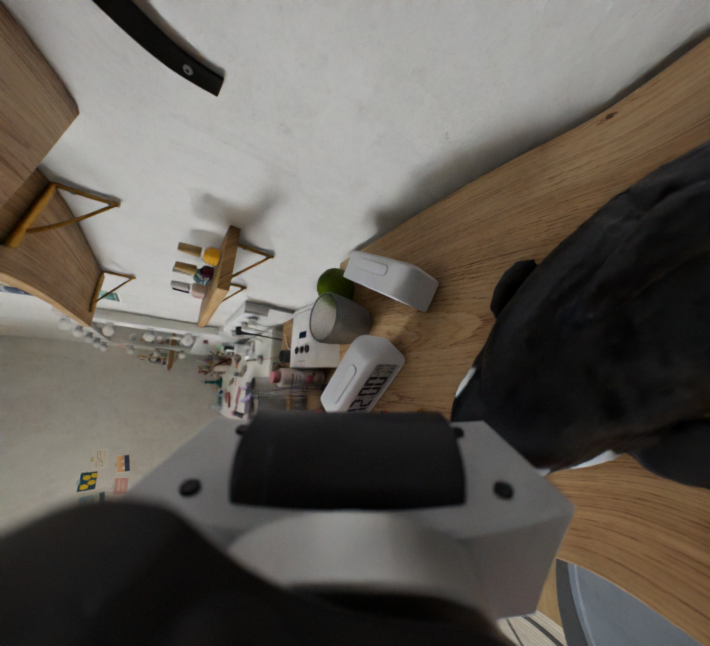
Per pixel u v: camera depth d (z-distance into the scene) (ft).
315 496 0.170
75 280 1.061
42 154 0.461
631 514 0.379
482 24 0.409
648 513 0.364
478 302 0.798
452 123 0.695
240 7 0.382
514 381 0.430
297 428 0.209
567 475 0.504
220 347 3.862
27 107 0.428
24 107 0.424
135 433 4.713
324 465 0.182
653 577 0.354
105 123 0.560
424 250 1.021
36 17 0.413
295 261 1.617
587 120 0.588
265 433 0.200
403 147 0.801
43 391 3.566
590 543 0.416
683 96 0.421
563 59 0.455
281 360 2.245
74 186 0.751
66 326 1.990
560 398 0.364
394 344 1.066
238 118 0.648
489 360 0.509
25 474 3.257
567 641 0.849
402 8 0.391
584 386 0.345
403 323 1.046
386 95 0.612
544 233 0.653
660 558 0.350
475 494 0.185
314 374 1.925
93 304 1.367
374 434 0.206
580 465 0.405
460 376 0.805
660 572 0.350
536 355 0.404
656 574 0.352
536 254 0.668
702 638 0.332
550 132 0.664
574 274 0.376
